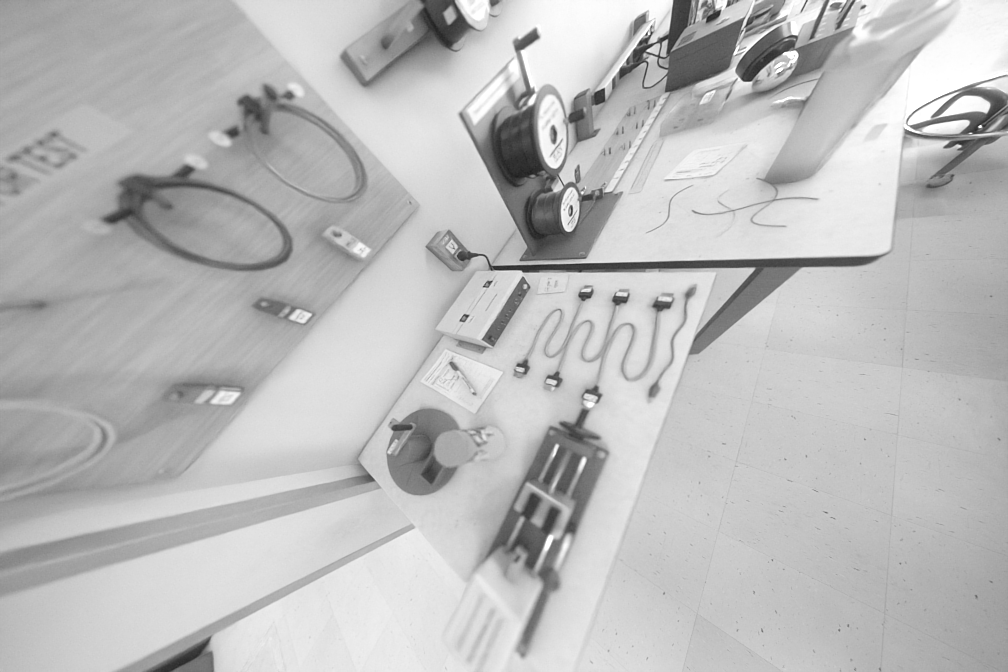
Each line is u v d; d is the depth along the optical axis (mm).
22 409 218
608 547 297
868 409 718
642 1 980
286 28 296
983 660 484
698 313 392
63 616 256
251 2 271
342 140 332
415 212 506
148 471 315
